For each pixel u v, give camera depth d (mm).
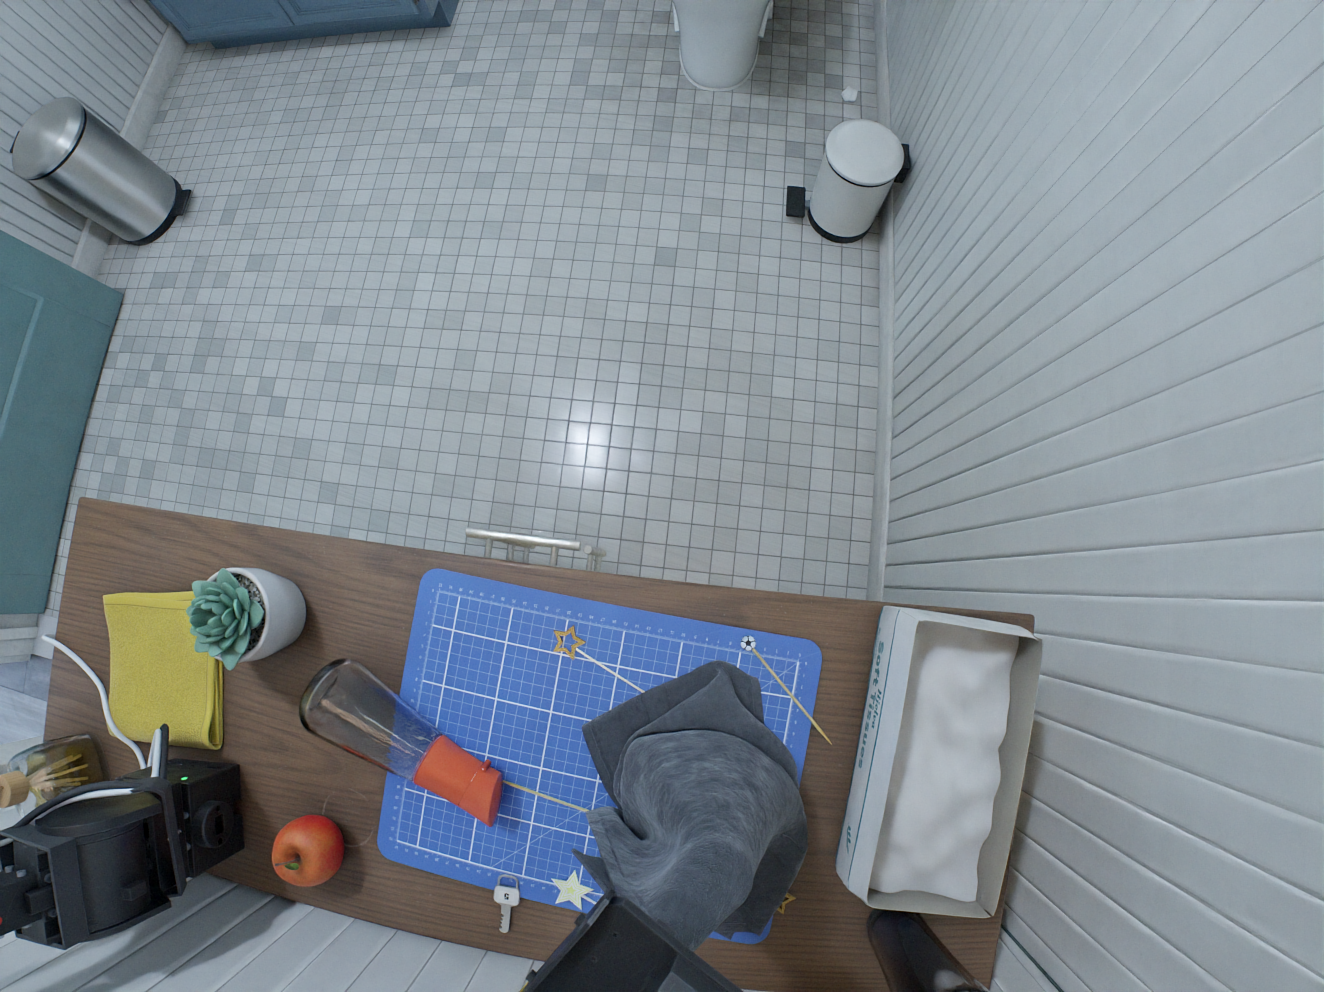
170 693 506
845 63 1524
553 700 496
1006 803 413
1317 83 295
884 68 1425
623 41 1569
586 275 1453
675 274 1441
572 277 1455
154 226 1522
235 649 444
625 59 1559
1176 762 394
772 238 1445
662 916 265
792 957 454
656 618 502
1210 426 404
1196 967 329
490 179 1514
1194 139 414
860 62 1522
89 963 349
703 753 400
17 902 285
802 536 1329
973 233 888
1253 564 350
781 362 1393
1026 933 534
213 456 1439
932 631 466
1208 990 313
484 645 506
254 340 1484
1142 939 383
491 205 1501
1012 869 591
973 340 877
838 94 1506
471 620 510
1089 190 573
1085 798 494
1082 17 567
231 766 492
